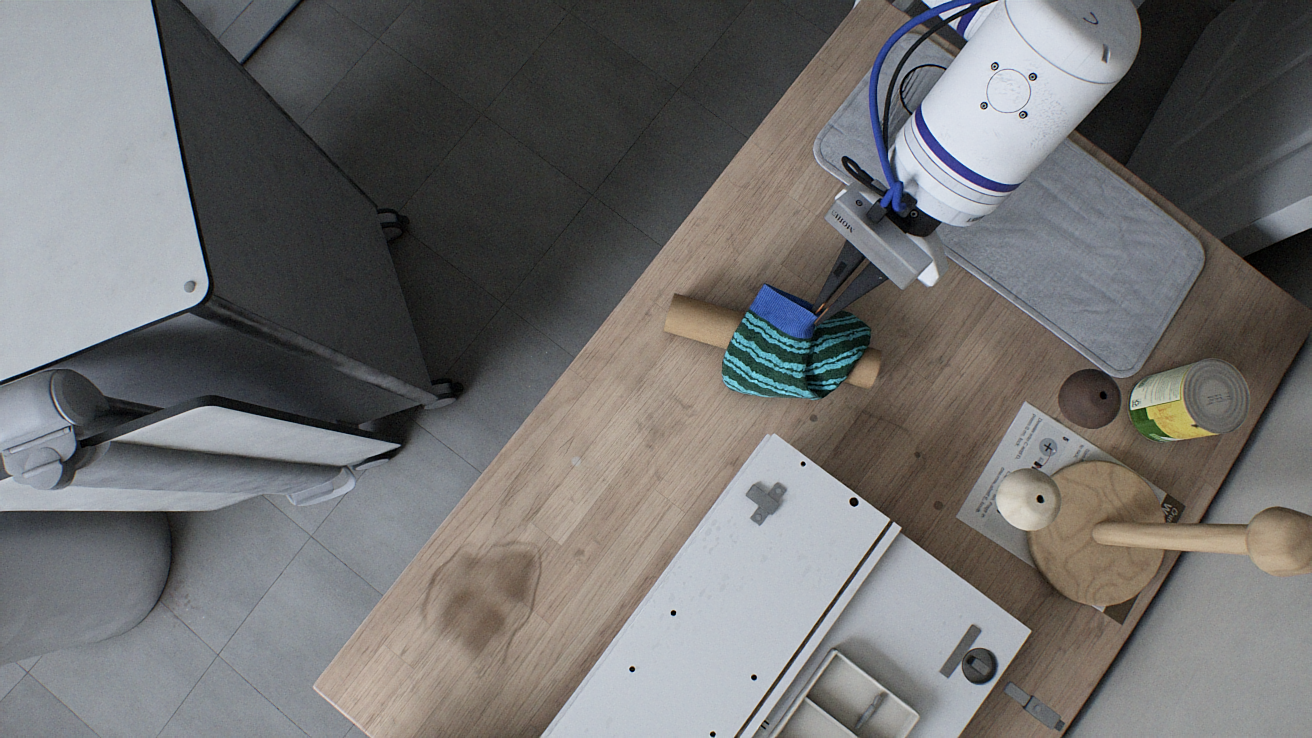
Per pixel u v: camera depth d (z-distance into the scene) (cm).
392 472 157.4
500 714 78.7
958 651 73.7
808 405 82.8
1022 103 51.8
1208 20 169.9
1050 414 82.3
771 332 78.4
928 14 59.0
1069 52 48.3
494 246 164.2
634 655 72.8
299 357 101.4
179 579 154.9
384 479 157.3
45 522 121.4
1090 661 78.4
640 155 166.7
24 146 75.4
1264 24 133.9
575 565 80.7
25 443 71.5
